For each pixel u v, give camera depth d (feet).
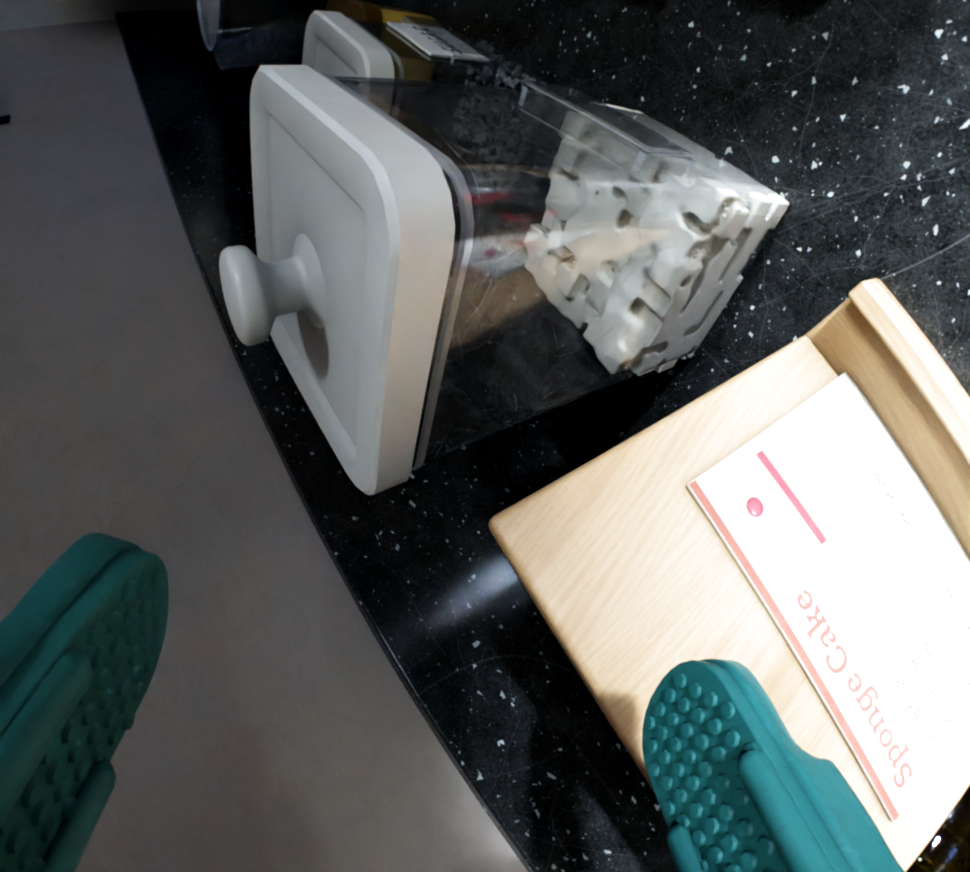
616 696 0.459
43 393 0.865
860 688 0.482
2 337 0.899
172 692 0.666
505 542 0.501
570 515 0.518
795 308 0.703
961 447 0.507
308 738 0.698
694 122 0.706
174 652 0.701
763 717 0.230
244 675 0.720
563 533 0.510
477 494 1.003
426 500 0.960
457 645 0.813
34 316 0.960
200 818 0.578
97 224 1.202
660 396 0.984
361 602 0.809
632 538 0.518
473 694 0.772
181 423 0.940
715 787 0.228
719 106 0.663
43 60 1.827
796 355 0.646
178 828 0.559
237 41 2.306
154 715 0.637
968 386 0.537
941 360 0.543
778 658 0.492
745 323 0.782
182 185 1.339
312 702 0.732
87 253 1.126
